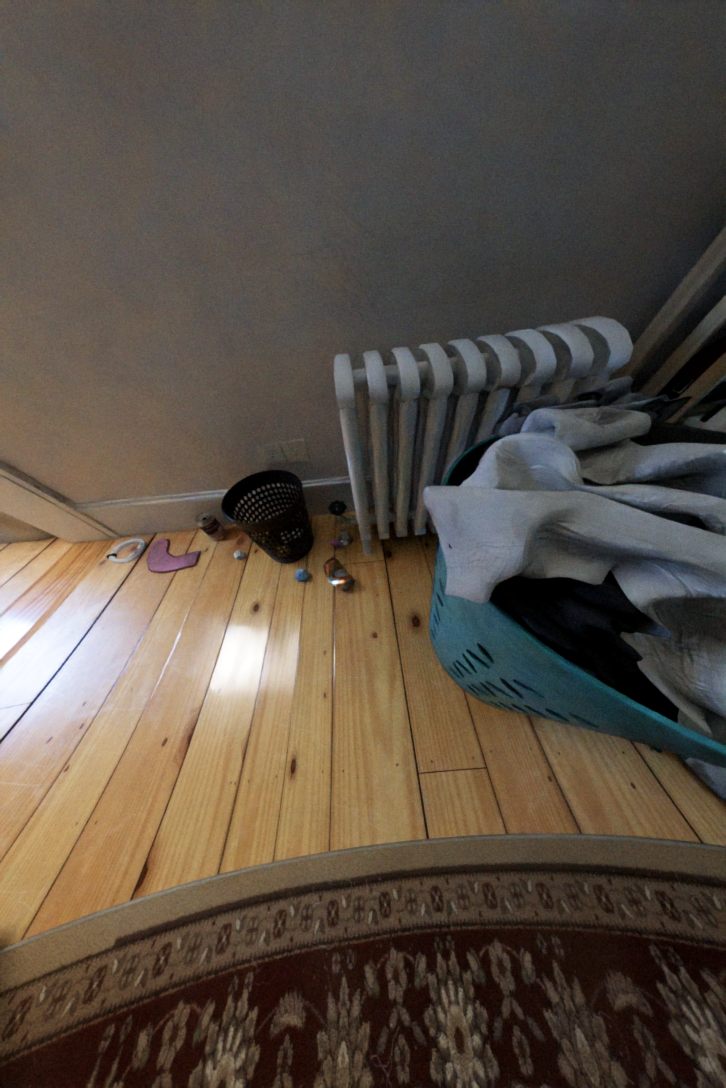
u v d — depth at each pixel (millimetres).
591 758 544
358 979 423
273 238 487
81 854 531
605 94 439
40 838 553
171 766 586
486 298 576
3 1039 450
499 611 233
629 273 581
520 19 397
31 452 782
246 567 921
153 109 412
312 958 436
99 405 688
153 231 480
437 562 408
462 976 421
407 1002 414
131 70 398
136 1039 427
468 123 432
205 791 555
